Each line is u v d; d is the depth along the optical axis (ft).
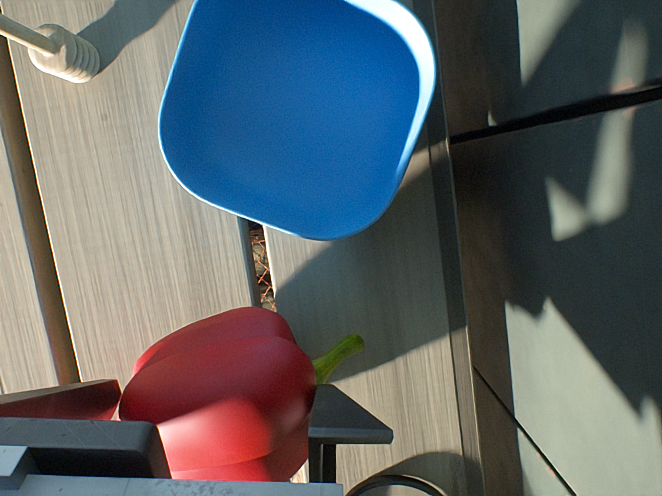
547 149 0.587
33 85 0.749
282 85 0.736
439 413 0.826
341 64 0.729
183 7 0.735
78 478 0.320
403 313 0.802
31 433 0.331
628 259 0.455
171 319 0.801
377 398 0.822
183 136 0.682
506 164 0.723
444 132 0.763
